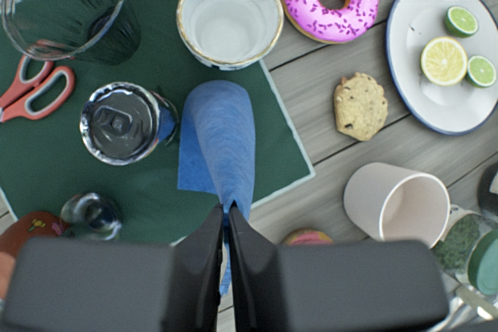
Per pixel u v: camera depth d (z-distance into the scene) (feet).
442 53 1.008
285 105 1.100
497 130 1.190
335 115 1.119
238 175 0.516
